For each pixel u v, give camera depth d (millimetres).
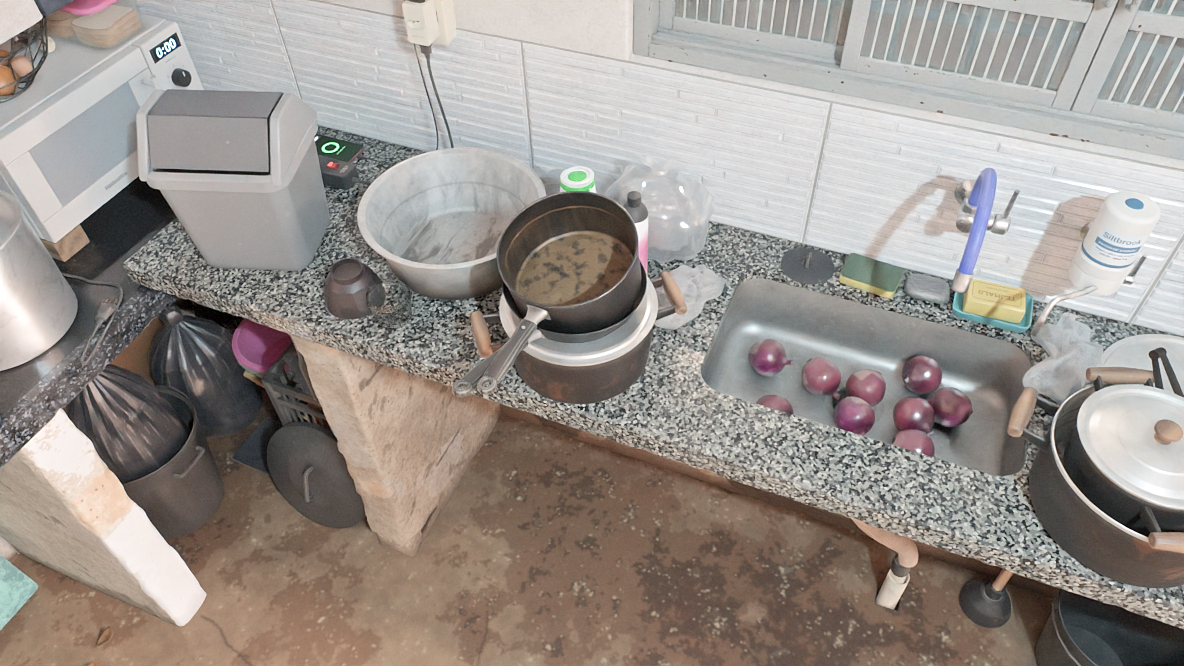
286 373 2426
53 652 2168
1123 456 1165
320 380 1815
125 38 1860
